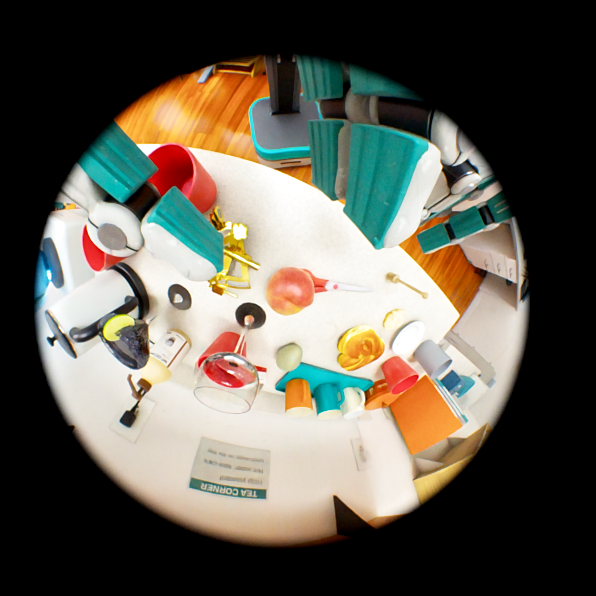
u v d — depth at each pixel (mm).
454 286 1179
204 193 155
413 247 1028
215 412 337
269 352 366
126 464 109
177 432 241
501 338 701
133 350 133
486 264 707
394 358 373
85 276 255
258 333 336
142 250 241
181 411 291
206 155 168
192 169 162
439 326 334
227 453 251
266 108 442
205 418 309
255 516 130
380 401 411
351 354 306
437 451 335
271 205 215
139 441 170
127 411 192
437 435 272
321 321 319
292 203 213
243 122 626
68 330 103
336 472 272
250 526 104
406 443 392
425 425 343
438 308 302
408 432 390
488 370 617
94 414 138
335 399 375
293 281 197
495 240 499
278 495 190
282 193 205
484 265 746
